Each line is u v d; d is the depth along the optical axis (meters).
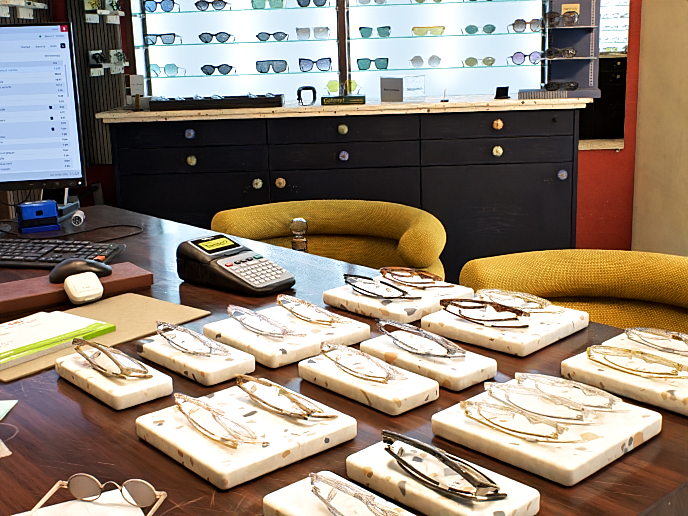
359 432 1.014
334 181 3.698
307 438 0.949
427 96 3.978
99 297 1.552
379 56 3.945
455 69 3.951
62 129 2.070
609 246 4.158
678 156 3.766
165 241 2.037
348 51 3.934
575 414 0.988
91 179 4.140
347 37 3.920
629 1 3.903
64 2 3.958
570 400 0.951
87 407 1.111
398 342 1.240
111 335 1.372
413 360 1.166
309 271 1.729
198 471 0.916
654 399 1.048
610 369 1.115
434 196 3.703
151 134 3.670
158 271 1.768
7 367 1.246
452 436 0.974
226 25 3.929
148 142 3.678
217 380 1.164
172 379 1.194
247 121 3.649
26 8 3.518
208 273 1.621
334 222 2.427
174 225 2.214
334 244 2.449
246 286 1.567
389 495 0.860
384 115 3.631
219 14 3.919
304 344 1.242
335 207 2.431
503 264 1.749
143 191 3.726
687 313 1.701
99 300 1.579
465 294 1.471
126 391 1.095
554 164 3.661
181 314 1.467
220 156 3.685
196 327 1.410
